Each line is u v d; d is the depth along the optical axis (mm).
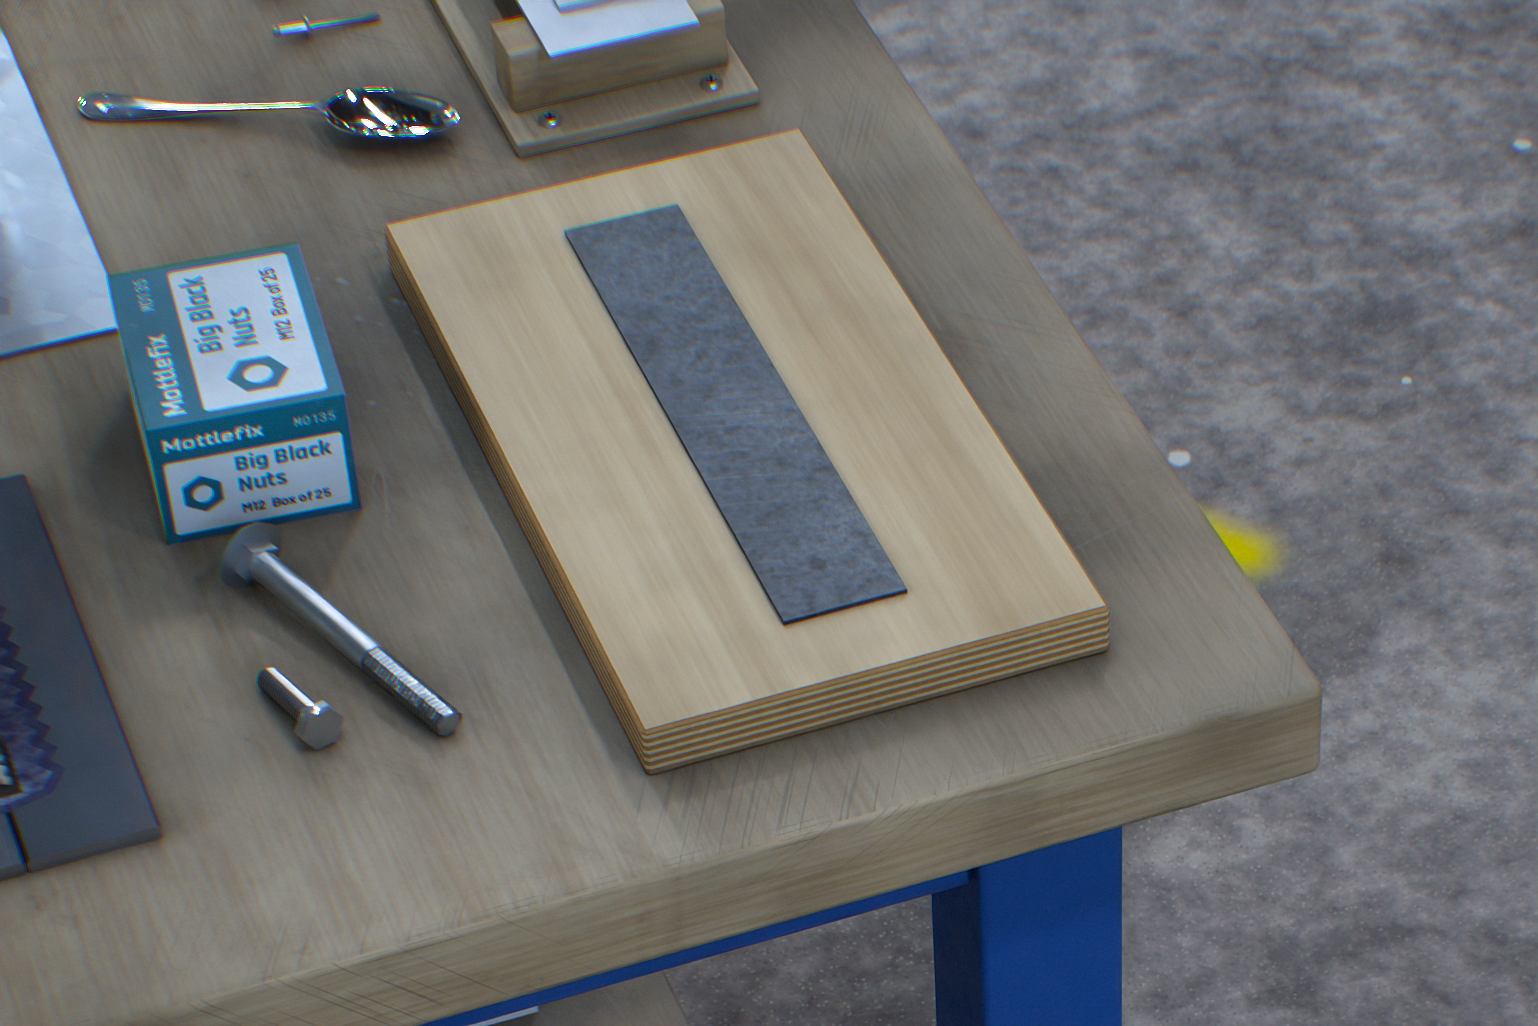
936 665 1332
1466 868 2606
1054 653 1347
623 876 1287
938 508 1378
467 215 1492
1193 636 1362
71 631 1358
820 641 1333
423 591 1379
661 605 1345
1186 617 1368
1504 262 3038
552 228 1486
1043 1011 1452
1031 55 3224
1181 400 2929
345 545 1395
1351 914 2578
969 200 1528
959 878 1403
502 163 1545
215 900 1280
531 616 1370
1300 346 2971
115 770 1313
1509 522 2836
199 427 1369
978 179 3112
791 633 1336
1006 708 1338
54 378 1458
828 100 1572
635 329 1443
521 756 1324
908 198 1529
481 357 1435
